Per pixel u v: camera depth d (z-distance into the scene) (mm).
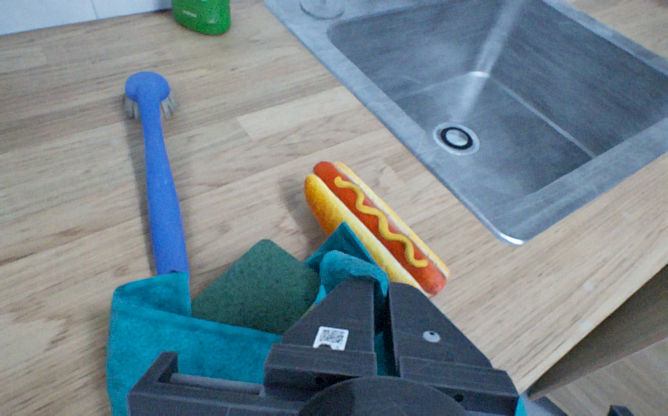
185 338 252
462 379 122
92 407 261
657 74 646
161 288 269
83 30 503
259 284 293
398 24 667
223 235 352
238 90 473
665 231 427
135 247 333
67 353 278
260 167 405
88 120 412
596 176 462
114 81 453
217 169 396
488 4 763
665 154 509
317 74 513
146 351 244
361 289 190
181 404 115
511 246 387
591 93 733
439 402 101
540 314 347
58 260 318
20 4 465
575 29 719
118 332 244
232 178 392
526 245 390
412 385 104
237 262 301
